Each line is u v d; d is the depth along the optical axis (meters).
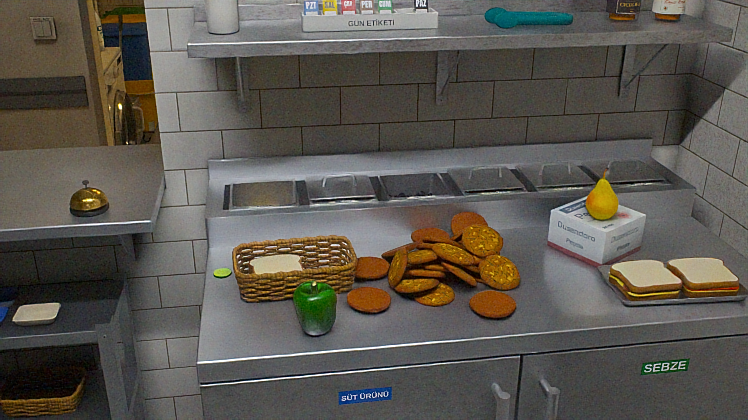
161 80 1.782
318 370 1.344
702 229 1.800
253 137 1.875
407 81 1.877
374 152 1.929
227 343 1.353
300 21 1.731
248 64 1.798
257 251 1.687
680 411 1.524
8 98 2.913
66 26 2.845
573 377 1.443
